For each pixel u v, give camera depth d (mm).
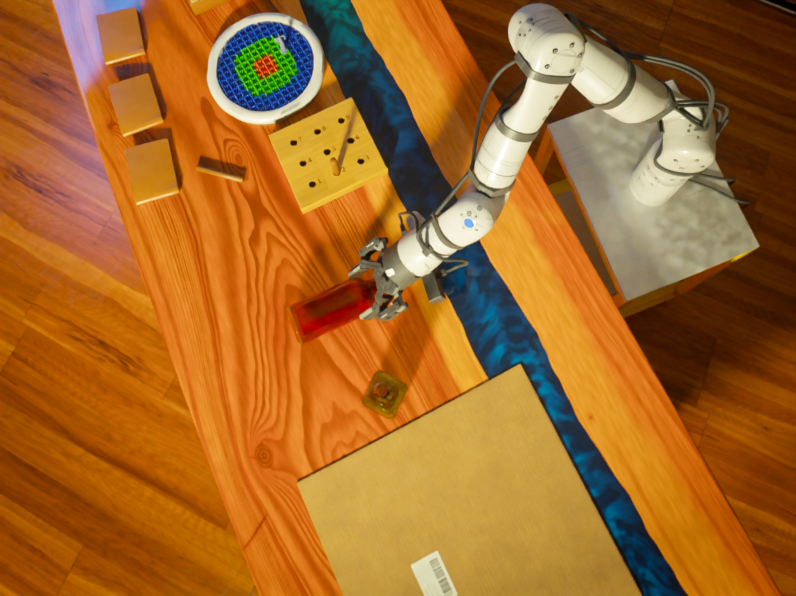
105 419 2165
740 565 1374
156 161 1697
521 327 1565
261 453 1463
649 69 2635
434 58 1822
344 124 1717
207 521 2055
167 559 2013
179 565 2007
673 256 1697
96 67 1812
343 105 1736
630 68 1349
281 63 1808
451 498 1426
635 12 2728
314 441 1473
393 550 1388
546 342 1552
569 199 2192
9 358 2233
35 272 2343
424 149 1727
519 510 1417
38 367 2224
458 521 1409
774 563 2001
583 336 1557
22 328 2271
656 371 2223
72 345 2252
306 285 1601
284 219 1660
